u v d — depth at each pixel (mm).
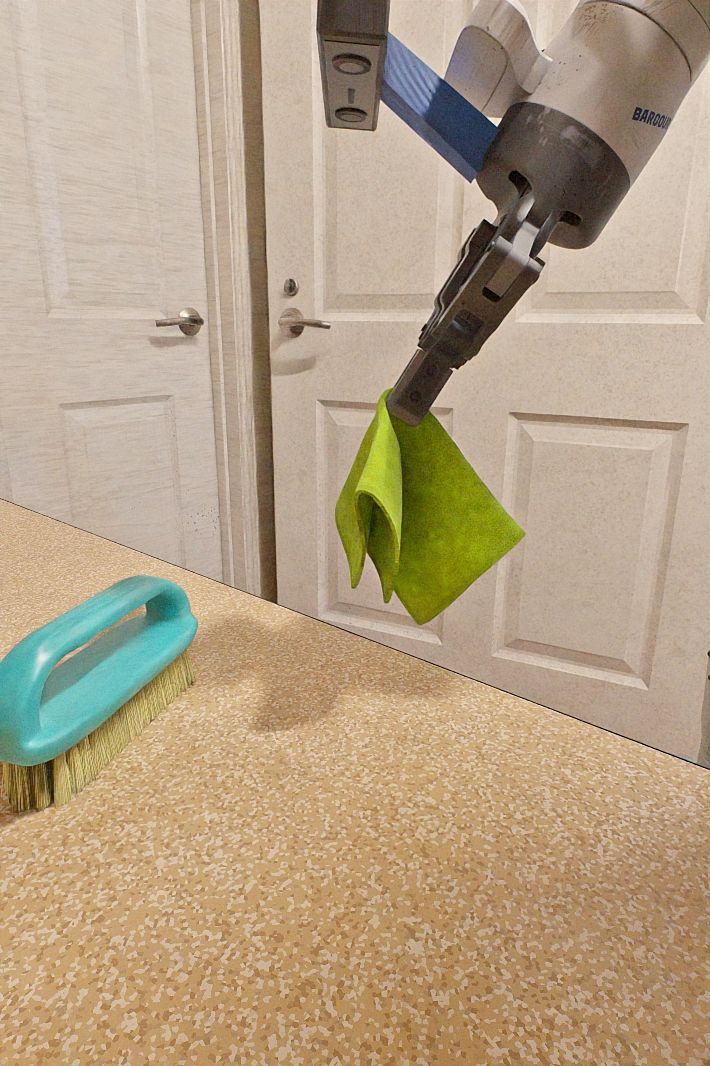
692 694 1328
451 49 1220
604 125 311
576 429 1301
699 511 1235
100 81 1334
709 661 741
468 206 1272
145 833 301
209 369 1664
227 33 1416
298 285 1467
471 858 288
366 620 1633
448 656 1549
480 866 284
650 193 1141
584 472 1309
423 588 397
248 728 379
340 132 1344
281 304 1499
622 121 312
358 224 1377
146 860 286
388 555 386
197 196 1545
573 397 1279
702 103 1079
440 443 378
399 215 1336
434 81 326
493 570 1444
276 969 238
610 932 254
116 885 273
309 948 246
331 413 1525
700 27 308
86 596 559
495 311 321
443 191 1290
